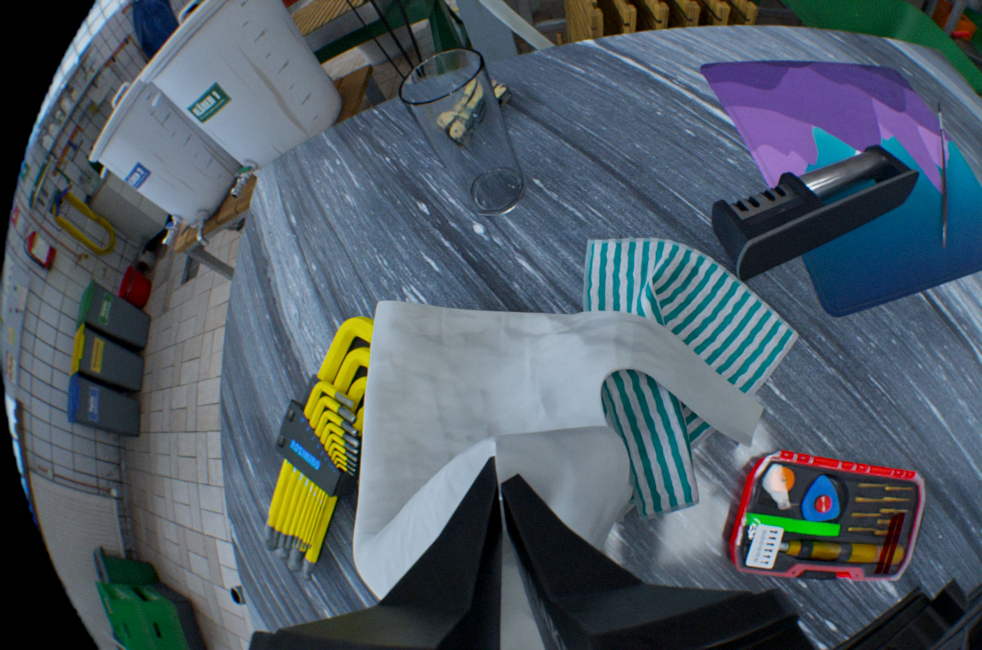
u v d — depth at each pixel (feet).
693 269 1.077
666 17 2.119
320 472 0.912
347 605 0.874
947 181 1.071
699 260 1.085
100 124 2.966
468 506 0.270
